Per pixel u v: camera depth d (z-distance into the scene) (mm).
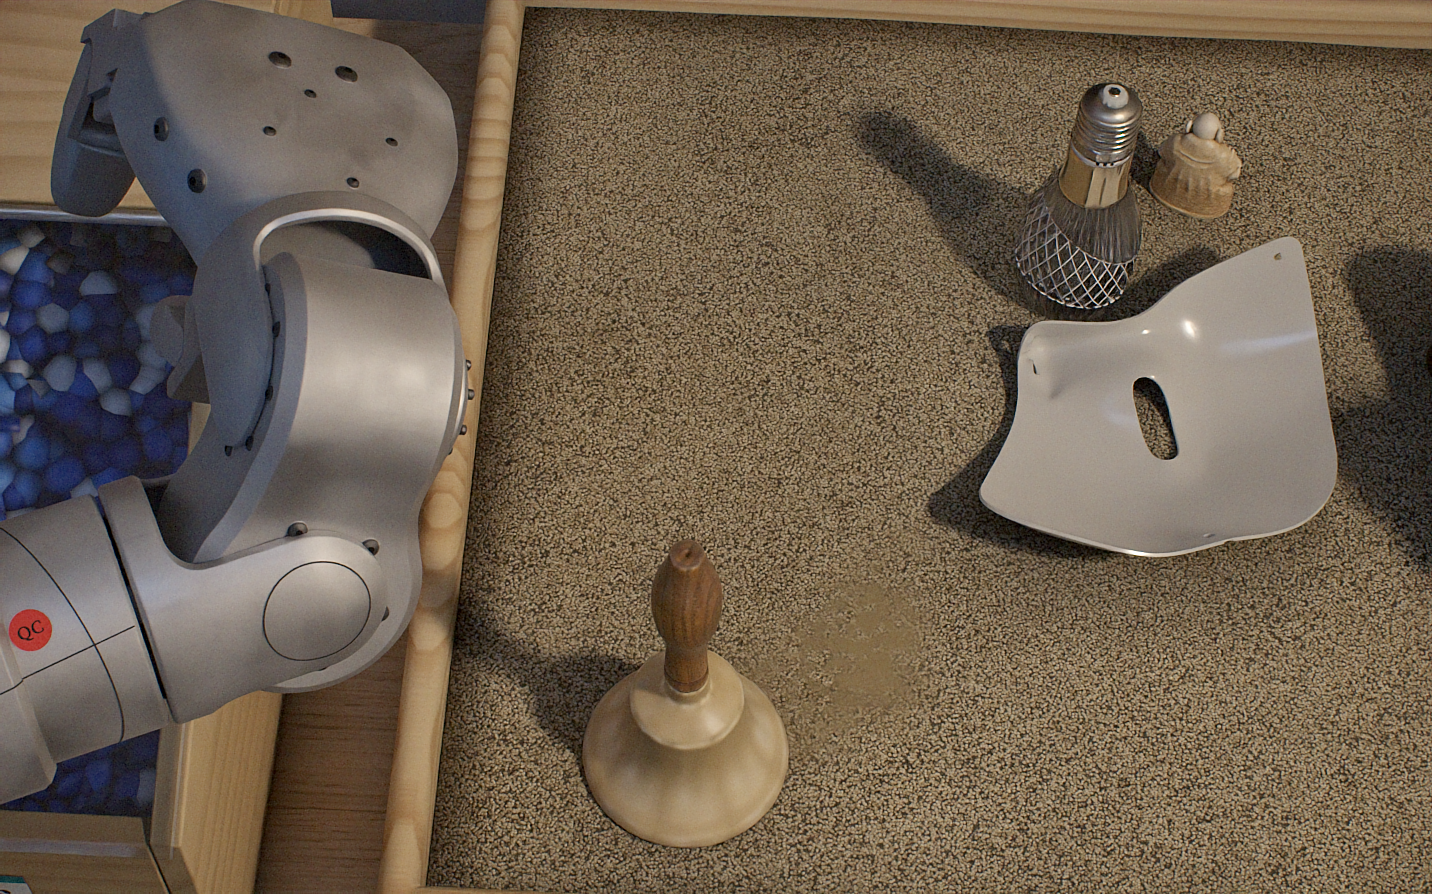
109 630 557
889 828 977
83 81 678
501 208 1136
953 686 1011
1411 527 1056
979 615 1029
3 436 1005
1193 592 1037
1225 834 979
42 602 555
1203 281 1084
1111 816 982
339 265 570
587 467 1067
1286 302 1082
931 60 1189
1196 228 1138
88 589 557
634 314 1110
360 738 1062
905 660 1017
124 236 1021
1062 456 1068
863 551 1046
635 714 943
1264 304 1084
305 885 1026
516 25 1171
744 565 1042
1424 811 988
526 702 1004
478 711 1002
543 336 1103
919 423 1080
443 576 1008
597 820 977
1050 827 979
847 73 1183
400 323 562
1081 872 969
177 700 570
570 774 987
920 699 1008
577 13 1202
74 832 878
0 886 913
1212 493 1047
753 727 970
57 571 558
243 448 566
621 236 1133
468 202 1111
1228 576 1041
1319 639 1027
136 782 955
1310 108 1180
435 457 566
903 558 1044
